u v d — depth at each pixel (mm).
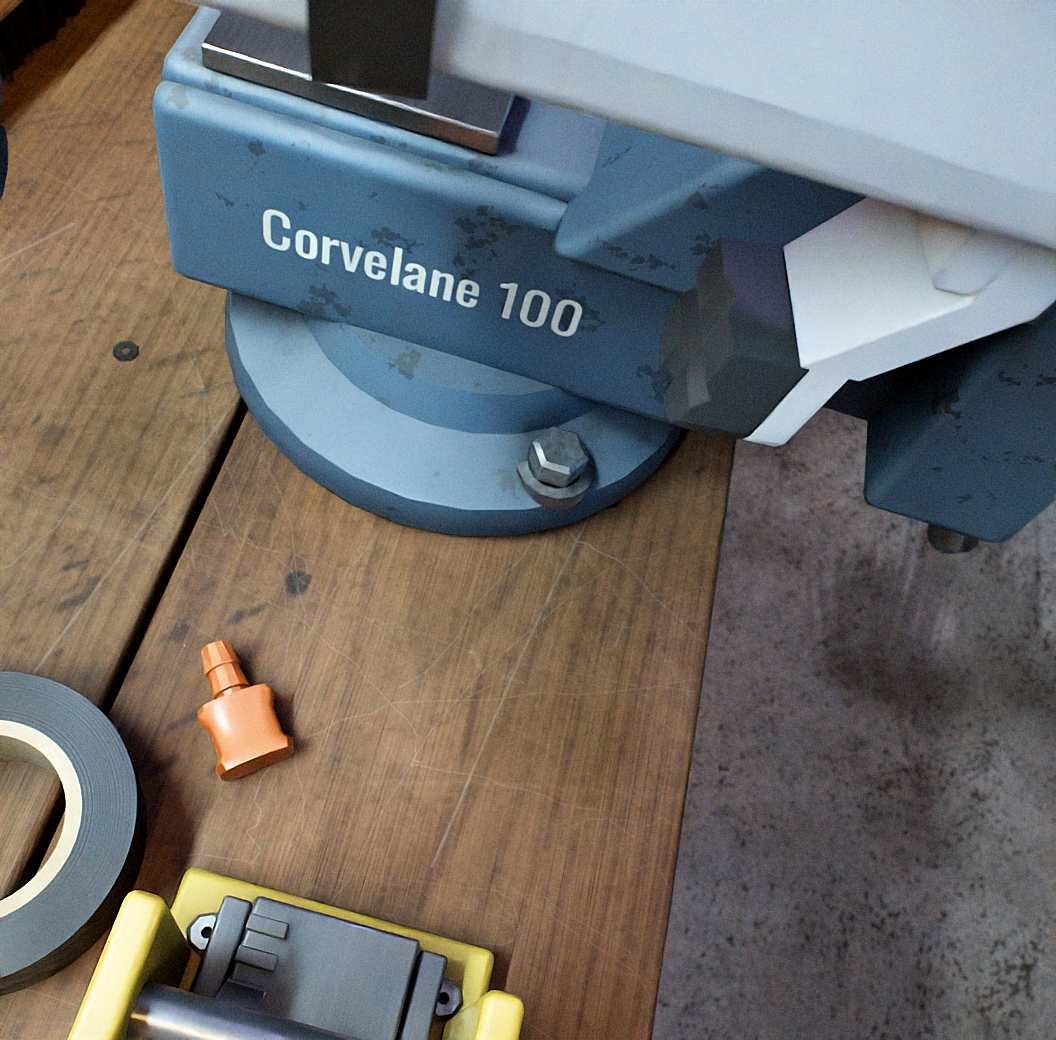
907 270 113
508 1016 169
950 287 104
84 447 276
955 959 1163
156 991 168
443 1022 216
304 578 269
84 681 245
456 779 250
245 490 279
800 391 121
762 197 197
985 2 69
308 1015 201
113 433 279
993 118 77
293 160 228
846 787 1244
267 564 269
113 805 215
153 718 244
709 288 125
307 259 253
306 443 272
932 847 1225
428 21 70
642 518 298
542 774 255
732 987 1105
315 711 252
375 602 270
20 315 293
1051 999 1160
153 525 268
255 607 263
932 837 1232
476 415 270
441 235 237
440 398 267
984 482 249
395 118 223
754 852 1183
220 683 242
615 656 275
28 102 334
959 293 105
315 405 274
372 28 71
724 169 196
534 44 73
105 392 285
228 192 240
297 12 72
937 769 1278
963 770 1283
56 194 317
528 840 246
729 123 79
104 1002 159
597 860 247
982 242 99
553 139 232
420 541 281
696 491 306
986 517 260
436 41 73
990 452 240
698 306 131
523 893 240
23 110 331
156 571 263
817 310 119
